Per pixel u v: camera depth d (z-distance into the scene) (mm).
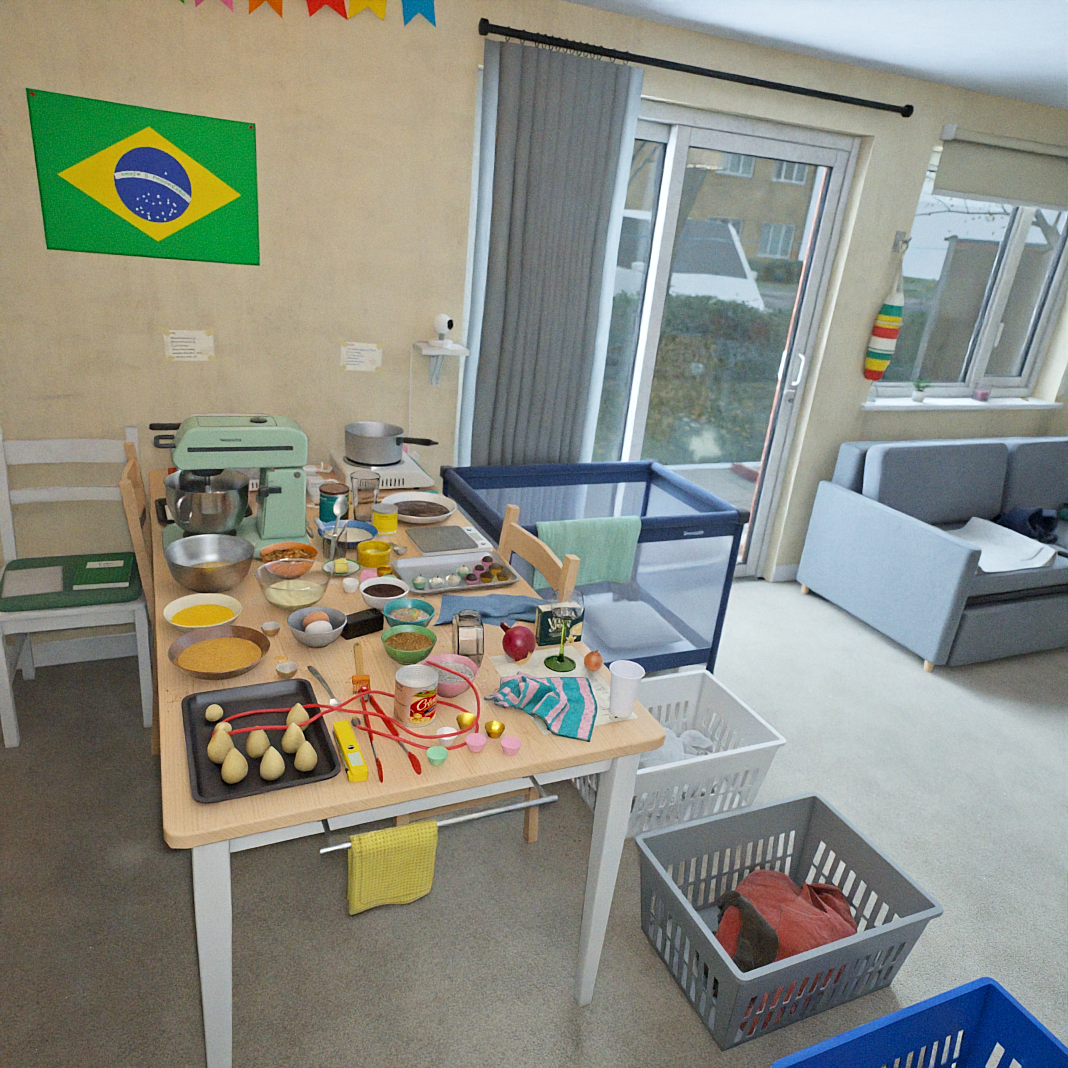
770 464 4067
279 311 2795
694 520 2877
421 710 1519
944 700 3320
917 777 2816
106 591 2480
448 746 1488
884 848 2467
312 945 1952
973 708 3285
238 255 2678
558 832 2383
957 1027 1717
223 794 1315
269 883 2110
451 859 2244
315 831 1393
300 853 2213
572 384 3271
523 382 3182
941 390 4442
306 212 2716
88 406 2669
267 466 2111
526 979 1923
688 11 2766
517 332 3097
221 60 2473
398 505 2579
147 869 2117
